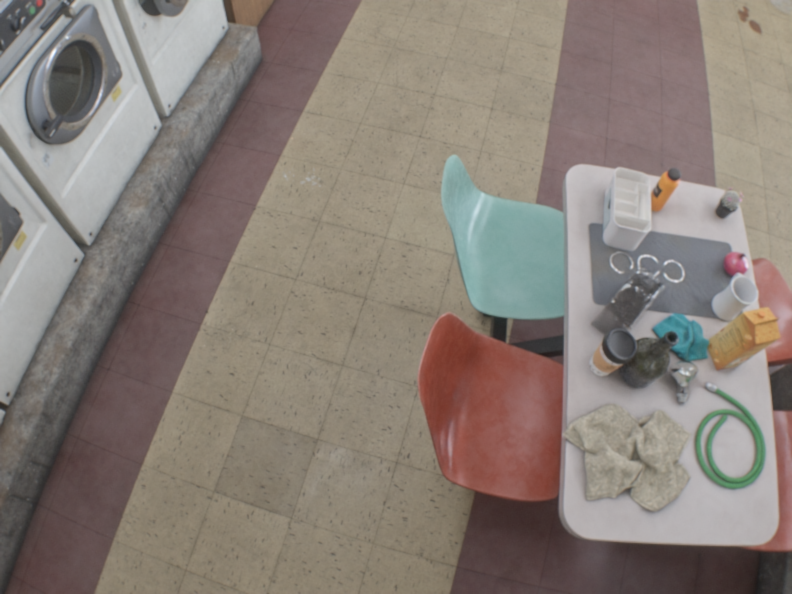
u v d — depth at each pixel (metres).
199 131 2.579
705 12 3.387
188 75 2.556
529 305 1.865
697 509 1.301
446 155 2.724
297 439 2.111
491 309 1.852
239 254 2.464
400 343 2.290
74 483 2.003
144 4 2.059
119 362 2.231
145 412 2.141
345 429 2.132
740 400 1.429
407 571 1.904
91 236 2.175
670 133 2.841
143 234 2.344
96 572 1.858
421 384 1.388
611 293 1.567
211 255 2.460
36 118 1.651
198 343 2.276
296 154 2.716
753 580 1.853
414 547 1.942
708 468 1.335
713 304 1.542
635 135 2.822
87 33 1.756
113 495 1.991
